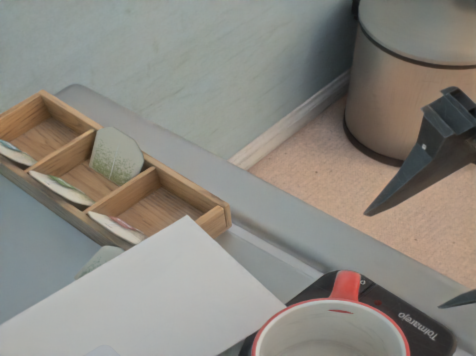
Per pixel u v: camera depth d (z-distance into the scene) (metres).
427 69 1.279
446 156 0.429
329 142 1.656
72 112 0.614
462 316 0.540
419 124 1.440
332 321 0.461
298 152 1.642
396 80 1.343
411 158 0.431
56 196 0.564
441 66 1.260
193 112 1.294
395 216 1.533
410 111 1.408
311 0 1.322
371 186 1.581
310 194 1.574
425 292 0.554
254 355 0.410
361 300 0.529
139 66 1.079
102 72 1.023
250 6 1.185
